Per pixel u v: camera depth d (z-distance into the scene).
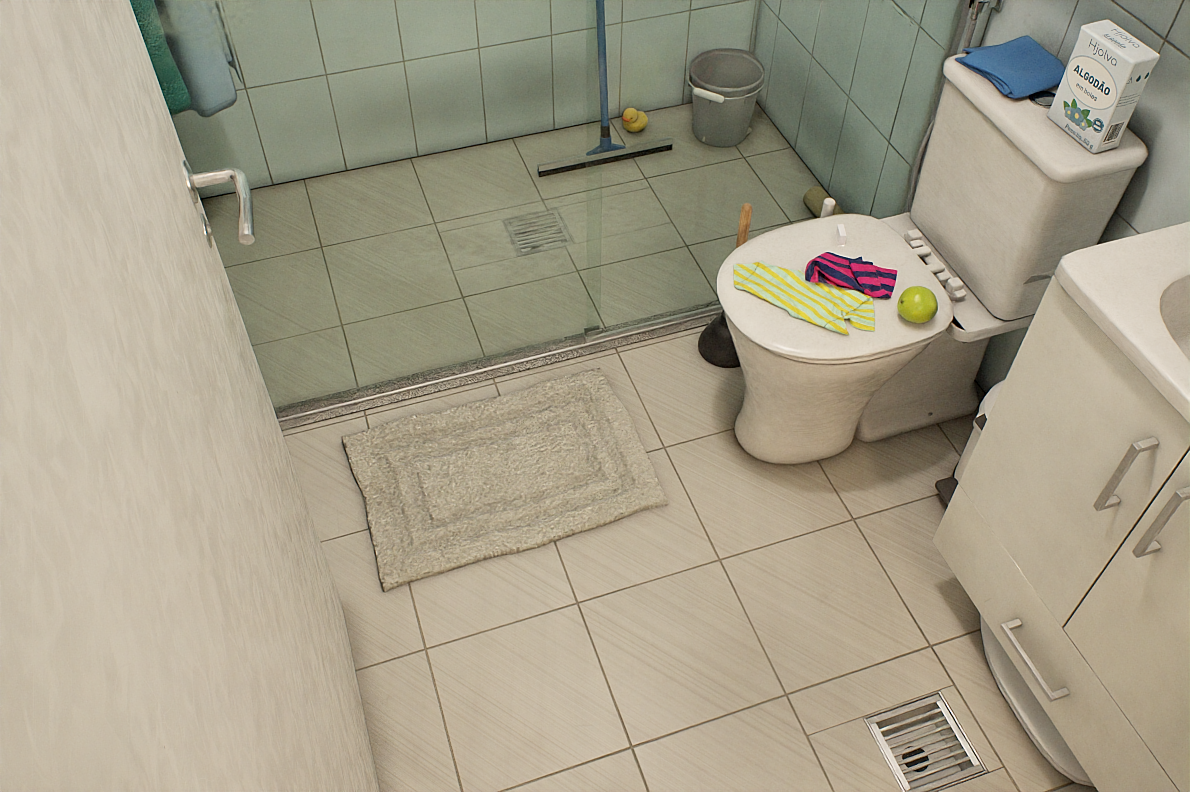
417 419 2.300
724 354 2.404
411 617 1.995
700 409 2.343
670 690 1.899
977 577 1.828
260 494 1.117
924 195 2.087
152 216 0.856
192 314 0.945
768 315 1.921
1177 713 1.425
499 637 1.968
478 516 2.139
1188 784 1.439
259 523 1.044
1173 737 1.445
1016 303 1.928
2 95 0.490
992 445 1.685
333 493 2.187
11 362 0.402
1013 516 1.678
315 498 2.178
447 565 2.054
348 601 2.018
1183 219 1.721
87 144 0.662
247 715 0.711
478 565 2.072
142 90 1.000
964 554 1.851
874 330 1.893
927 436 2.295
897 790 1.782
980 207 1.921
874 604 2.019
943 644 1.963
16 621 0.341
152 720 0.472
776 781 1.791
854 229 2.079
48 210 0.520
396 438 2.268
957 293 1.986
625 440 2.263
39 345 0.445
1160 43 1.680
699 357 2.449
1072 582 1.574
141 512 0.552
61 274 0.513
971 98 1.852
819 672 1.924
